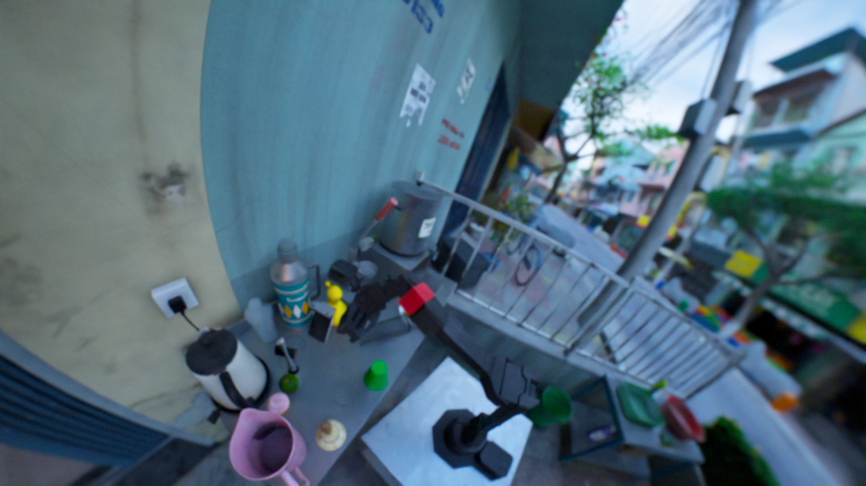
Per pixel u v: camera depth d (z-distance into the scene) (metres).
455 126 1.364
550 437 0.905
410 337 0.720
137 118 0.110
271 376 0.380
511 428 0.512
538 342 1.187
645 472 0.505
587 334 0.995
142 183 0.150
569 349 1.085
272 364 0.417
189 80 0.155
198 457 0.294
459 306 1.322
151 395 0.179
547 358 1.128
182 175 0.215
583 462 0.721
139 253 0.168
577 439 0.787
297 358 0.472
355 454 0.640
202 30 0.127
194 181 0.241
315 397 0.398
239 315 0.449
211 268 0.334
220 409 0.231
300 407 0.356
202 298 0.322
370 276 0.698
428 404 0.549
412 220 0.813
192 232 0.268
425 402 0.554
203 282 0.318
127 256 0.147
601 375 0.981
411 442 0.418
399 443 0.406
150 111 0.123
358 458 0.626
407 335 0.724
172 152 0.182
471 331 1.320
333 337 0.596
